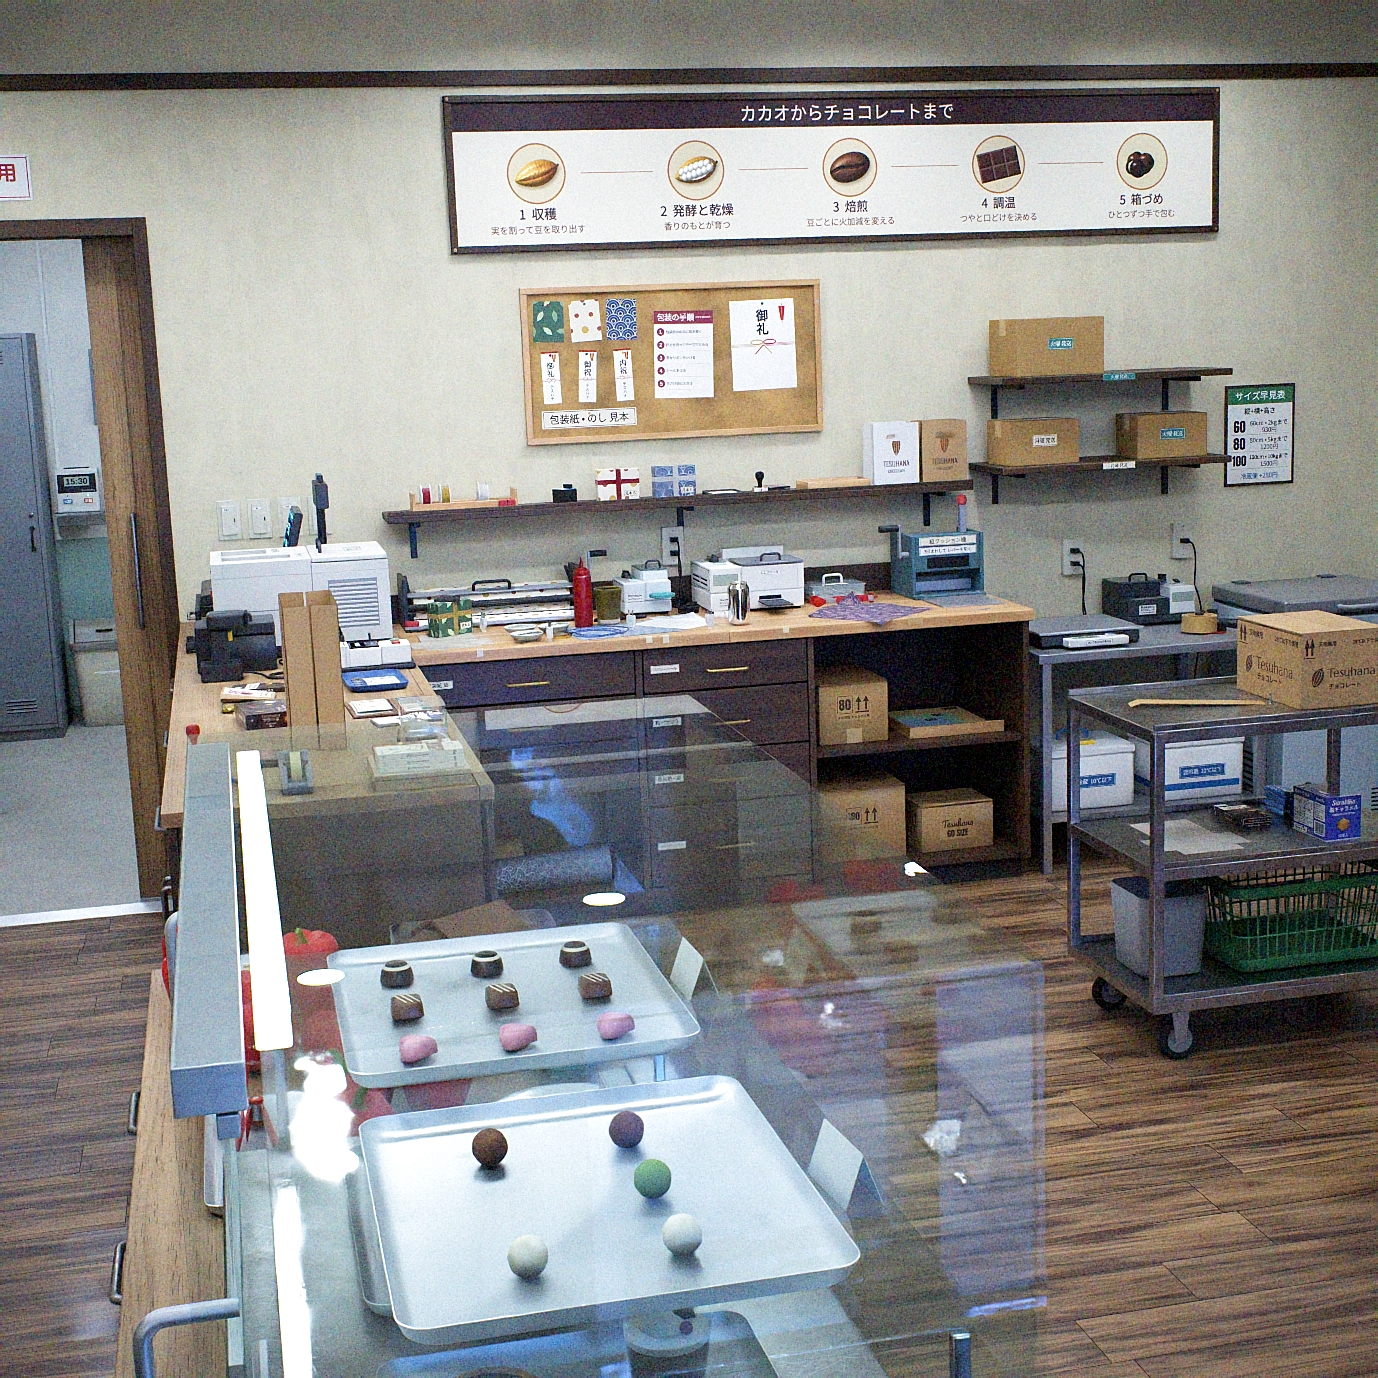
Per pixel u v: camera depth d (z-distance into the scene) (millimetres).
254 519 6053
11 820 7467
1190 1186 3996
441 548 6213
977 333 6502
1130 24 6449
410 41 5942
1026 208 6455
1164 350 6664
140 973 5597
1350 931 4966
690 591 6404
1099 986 4992
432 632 5888
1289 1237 3763
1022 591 6689
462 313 6109
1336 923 5028
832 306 6375
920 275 6425
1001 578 6664
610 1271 1136
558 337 6177
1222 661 6730
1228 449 6768
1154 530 6764
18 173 5748
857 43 6253
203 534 6039
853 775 6280
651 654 5785
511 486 6232
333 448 6087
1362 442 6890
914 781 6680
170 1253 1865
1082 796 6291
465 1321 1085
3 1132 4499
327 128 5928
